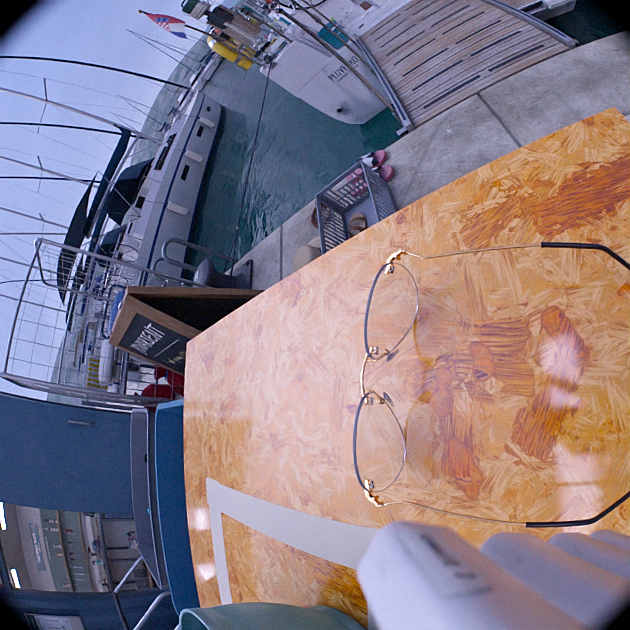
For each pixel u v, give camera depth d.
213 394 0.358
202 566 0.313
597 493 0.073
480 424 0.129
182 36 1.494
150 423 1.117
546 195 0.119
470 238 0.154
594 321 0.095
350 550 0.161
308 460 0.211
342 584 0.156
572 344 0.102
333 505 0.183
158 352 1.049
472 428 0.131
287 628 0.104
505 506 0.105
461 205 0.161
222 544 0.281
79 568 2.393
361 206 1.388
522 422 0.113
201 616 0.101
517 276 0.129
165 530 0.831
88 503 1.687
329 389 0.212
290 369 0.251
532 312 0.120
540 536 0.086
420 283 0.175
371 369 0.189
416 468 0.148
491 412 0.126
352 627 0.125
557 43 0.612
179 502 0.916
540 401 0.109
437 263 0.168
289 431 0.235
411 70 1.309
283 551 0.206
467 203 0.158
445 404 0.146
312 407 0.221
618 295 0.086
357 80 2.388
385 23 1.630
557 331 0.109
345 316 0.216
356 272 0.217
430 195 0.180
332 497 0.186
